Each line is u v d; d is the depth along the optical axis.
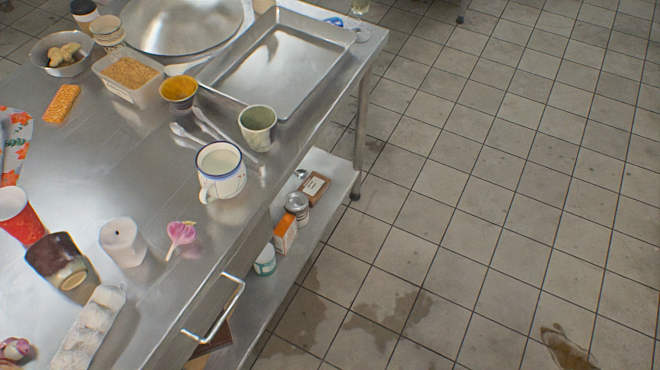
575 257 1.908
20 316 0.885
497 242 1.942
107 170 1.091
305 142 1.152
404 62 2.597
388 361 1.653
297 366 1.637
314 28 1.388
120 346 0.856
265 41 1.377
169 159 1.113
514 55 2.650
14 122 1.162
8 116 1.152
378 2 2.928
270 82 1.275
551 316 1.760
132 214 1.022
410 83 2.498
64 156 1.113
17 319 0.882
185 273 0.943
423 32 2.758
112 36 1.226
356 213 2.012
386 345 1.686
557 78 2.543
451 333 1.716
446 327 1.728
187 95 1.218
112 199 1.044
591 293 1.817
